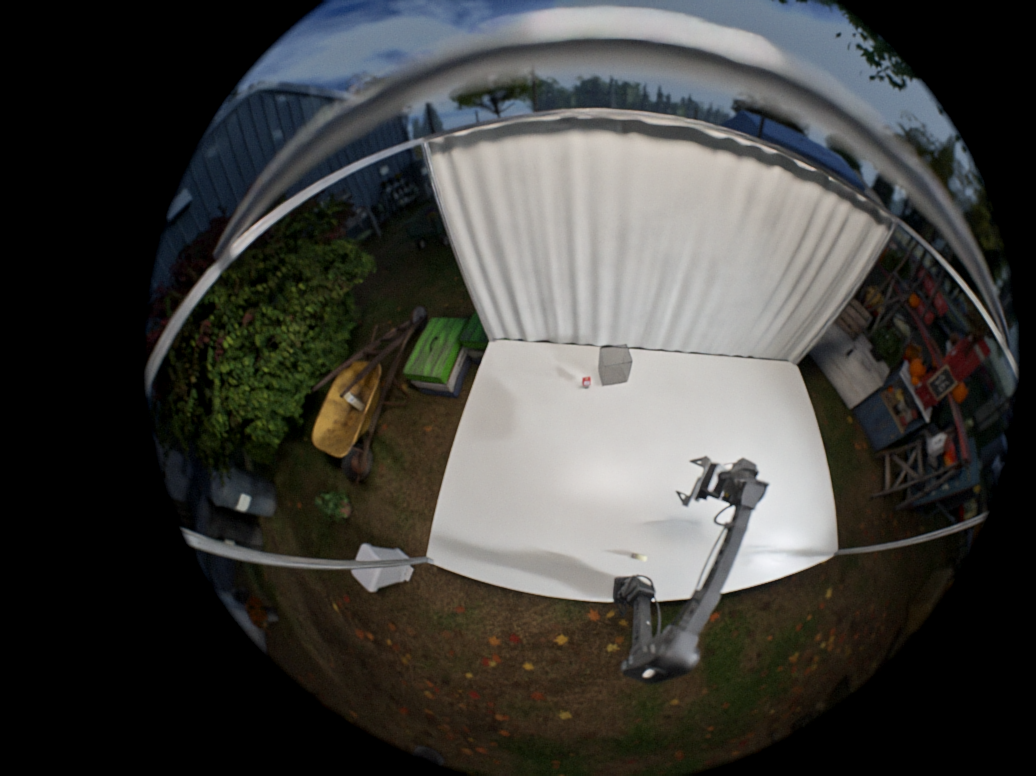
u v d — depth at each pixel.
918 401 0.886
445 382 1.791
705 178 0.608
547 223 0.807
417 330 2.385
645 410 1.094
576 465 0.951
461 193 0.715
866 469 1.309
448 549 0.711
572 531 0.788
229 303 0.451
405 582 1.030
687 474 0.906
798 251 0.714
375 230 4.399
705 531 0.752
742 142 0.480
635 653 0.239
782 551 0.631
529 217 0.793
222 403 0.468
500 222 0.810
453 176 0.663
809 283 0.805
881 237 0.497
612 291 1.040
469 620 0.936
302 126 1.530
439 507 0.815
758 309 0.981
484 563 0.693
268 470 1.246
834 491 1.287
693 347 1.261
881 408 1.329
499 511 0.828
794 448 0.913
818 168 0.427
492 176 0.668
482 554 0.715
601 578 0.672
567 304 1.121
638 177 0.644
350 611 0.714
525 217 0.795
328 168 2.751
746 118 4.354
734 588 0.581
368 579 0.754
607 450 0.988
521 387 1.177
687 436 1.008
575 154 0.602
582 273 0.971
